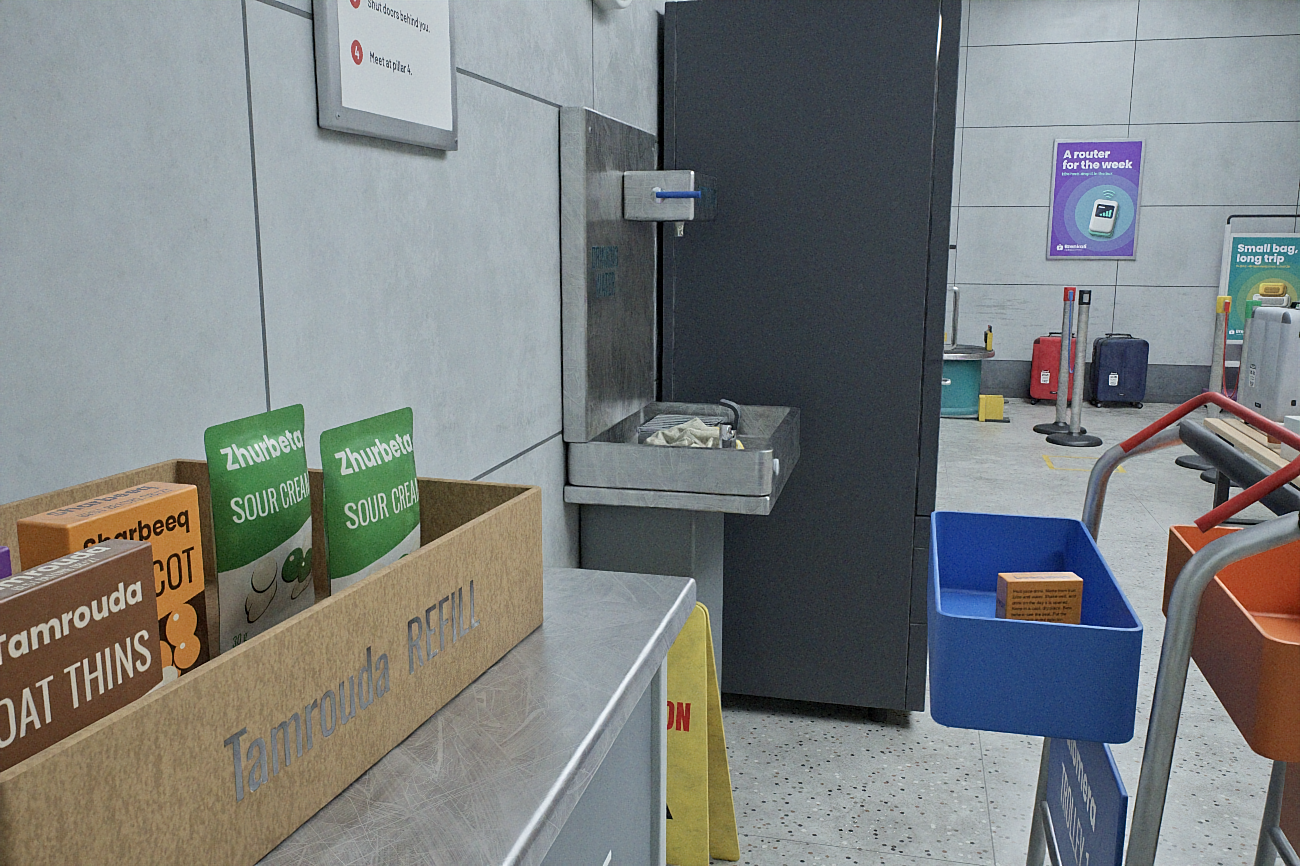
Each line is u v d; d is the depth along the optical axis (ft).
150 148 3.093
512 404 6.009
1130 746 9.115
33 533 1.624
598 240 6.880
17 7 2.619
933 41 8.324
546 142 6.354
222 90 3.398
